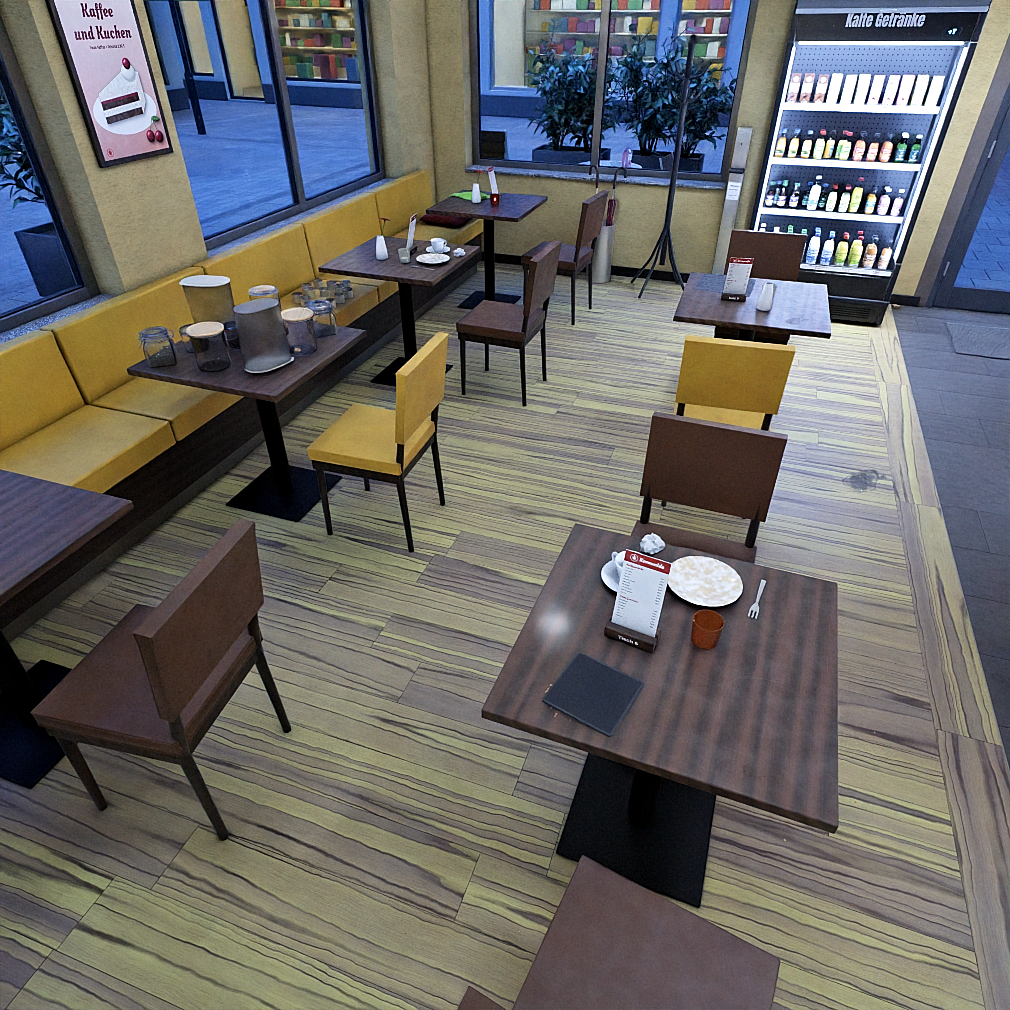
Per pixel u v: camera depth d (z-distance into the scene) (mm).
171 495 3181
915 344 4903
